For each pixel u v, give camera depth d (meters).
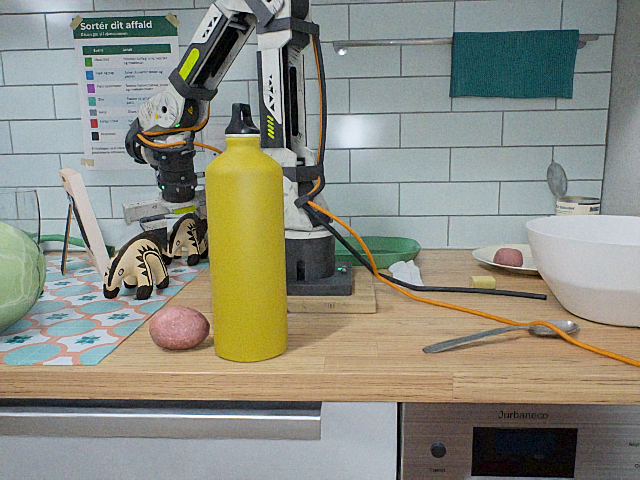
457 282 0.838
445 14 1.009
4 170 1.111
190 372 0.527
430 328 0.637
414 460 0.556
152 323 0.571
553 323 0.627
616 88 1.001
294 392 0.524
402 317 0.678
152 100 0.840
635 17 0.934
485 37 0.959
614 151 1.011
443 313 0.690
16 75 1.073
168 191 0.881
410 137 1.054
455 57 0.961
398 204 1.084
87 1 1.039
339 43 0.981
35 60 1.066
